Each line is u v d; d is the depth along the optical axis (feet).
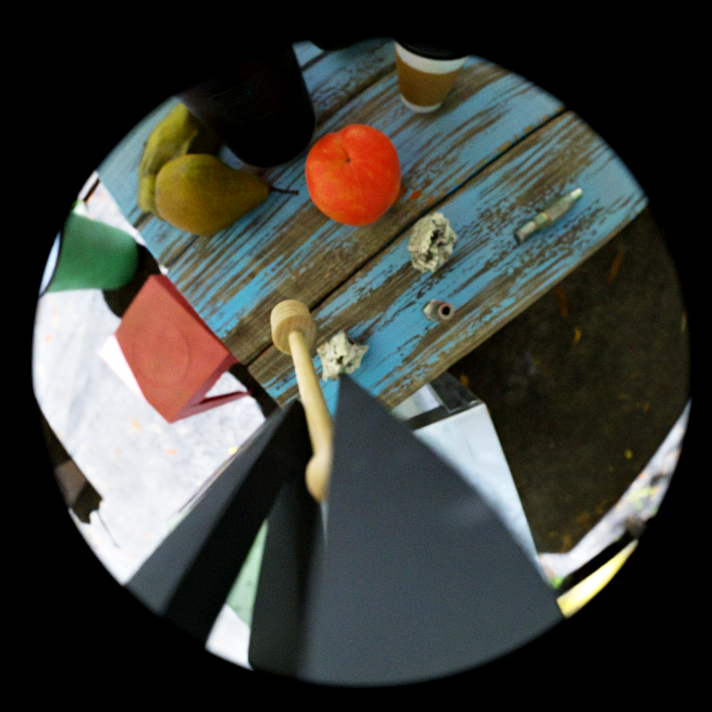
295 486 0.216
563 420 3.442
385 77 0.849
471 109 0.856
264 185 0.878
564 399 3.393
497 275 0.954
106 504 4.084
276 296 1.005
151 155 0.814
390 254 0.960
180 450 3.787
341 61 0.842
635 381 3.302
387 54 0.829
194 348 2.009
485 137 0.872
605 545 3.770
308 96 0.761
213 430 3.700
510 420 3.475
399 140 0.890
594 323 3.208
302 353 0.345
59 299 3.491
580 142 0.848
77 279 2.547
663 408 3.342
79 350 3.610
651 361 3.243
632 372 3.284
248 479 0.178
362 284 0.983
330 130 0.894
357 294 0.990
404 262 0.963
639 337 3.201
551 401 3.406
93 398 3.732
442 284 0.970
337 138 0.692
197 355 2.017
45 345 3.638
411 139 0.888
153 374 2.064
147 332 2.006
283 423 0.234
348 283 0.985
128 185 0.952
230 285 1.005
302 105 0.736
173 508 3.983
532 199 0.901
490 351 3.336
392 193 0.760
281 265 0.984
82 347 3.599
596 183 0.873
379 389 1.047
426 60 0.586
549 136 0.855
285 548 0.192
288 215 0.953
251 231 0.968
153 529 4.096
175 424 3.718
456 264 0.955
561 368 3.327
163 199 0.733
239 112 0.610
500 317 0.979
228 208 0.809
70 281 2.471
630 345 3.226
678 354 3.197
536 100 0.829
